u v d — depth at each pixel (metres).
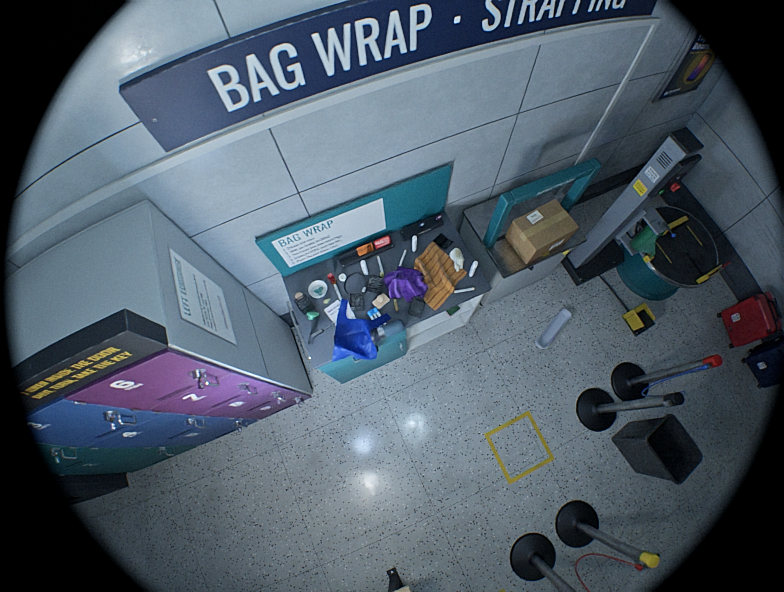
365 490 2.414
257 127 1.168
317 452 2.519
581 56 1.521
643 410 2.547
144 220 1.160
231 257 1.758
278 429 2.586
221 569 2.205
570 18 1.245
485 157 1.956
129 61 0.801
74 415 1.066
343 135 1.392
